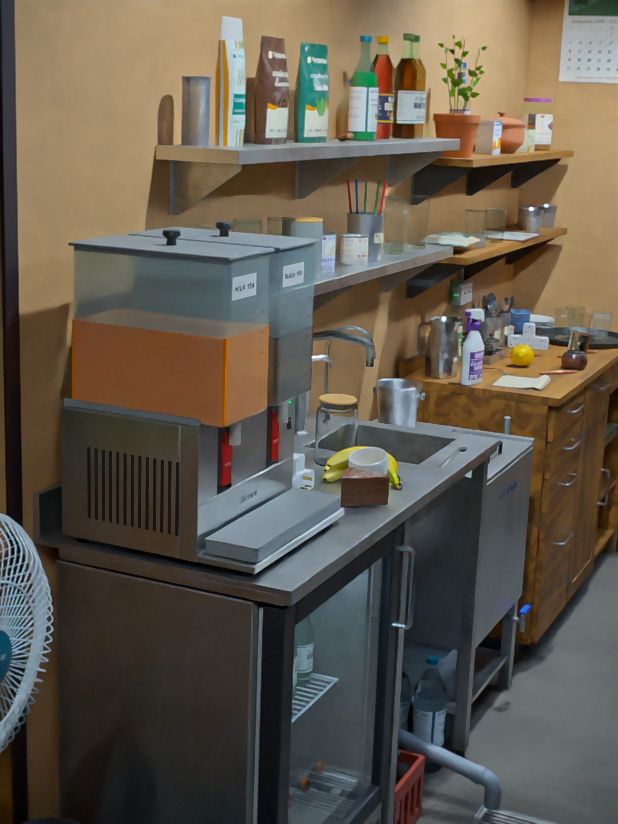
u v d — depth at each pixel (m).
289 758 2.477
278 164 3.303
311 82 3.140
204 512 2.410
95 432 2.447
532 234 4.802
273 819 2.467
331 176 3.368
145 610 2.487
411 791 3.333
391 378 4.235
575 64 5.069
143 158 2.736
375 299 4.019
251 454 2.555
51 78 2.418
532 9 5.099
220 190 3.051
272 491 2.665
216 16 2.929
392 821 3.102
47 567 2.616
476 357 4.128
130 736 2.564
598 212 5.149
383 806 3.071
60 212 2.498
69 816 2.674
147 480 2.418
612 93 5.035
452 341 4.208
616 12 4.966
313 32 3.384
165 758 2.538
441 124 4.043
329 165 3.364
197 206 2.964
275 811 2.462
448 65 4.332
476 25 4.533
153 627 2.487
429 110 4.226
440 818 3.339
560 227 5.177
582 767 3.622
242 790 2.475
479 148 4.389
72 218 2.536
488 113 4.782
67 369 2.588
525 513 3.945
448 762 3.369
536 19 5.100
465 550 3.553
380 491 2.823
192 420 2.359
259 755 2.452
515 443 3.902
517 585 3.974
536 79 5.147
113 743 2.586
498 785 3.337
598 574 5.115
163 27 2.738
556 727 3.849
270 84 2.962
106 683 2.562
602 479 5.272
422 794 3.451
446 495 3.409
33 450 2.521
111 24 2.567
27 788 2.636
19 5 2.307
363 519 2.739
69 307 2.566
